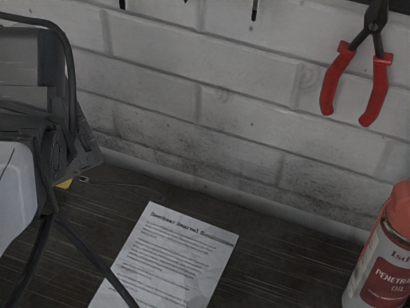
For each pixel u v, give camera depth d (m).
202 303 0.749
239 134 0.774
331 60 0.637
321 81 0.662
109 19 0.705
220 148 0.809
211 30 0.664
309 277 0.774
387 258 0.614
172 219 0.818
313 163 0.766
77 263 0.777
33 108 0.472
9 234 0.384
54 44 0.494
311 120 0.711
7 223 0.380
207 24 0.659
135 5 0.675
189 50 0.697
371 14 0.552
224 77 0.709
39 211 0.428
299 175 0.793
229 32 0.657
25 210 0.400
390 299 0.665
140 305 0.745
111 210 0.825
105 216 0.819
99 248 0.791
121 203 0.832
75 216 0.818
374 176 0.744
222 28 0.656
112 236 0.802
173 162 0.869
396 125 0.671
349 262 0.788
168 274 0.770
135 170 0.918
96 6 0.697
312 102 0.690
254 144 0.779
